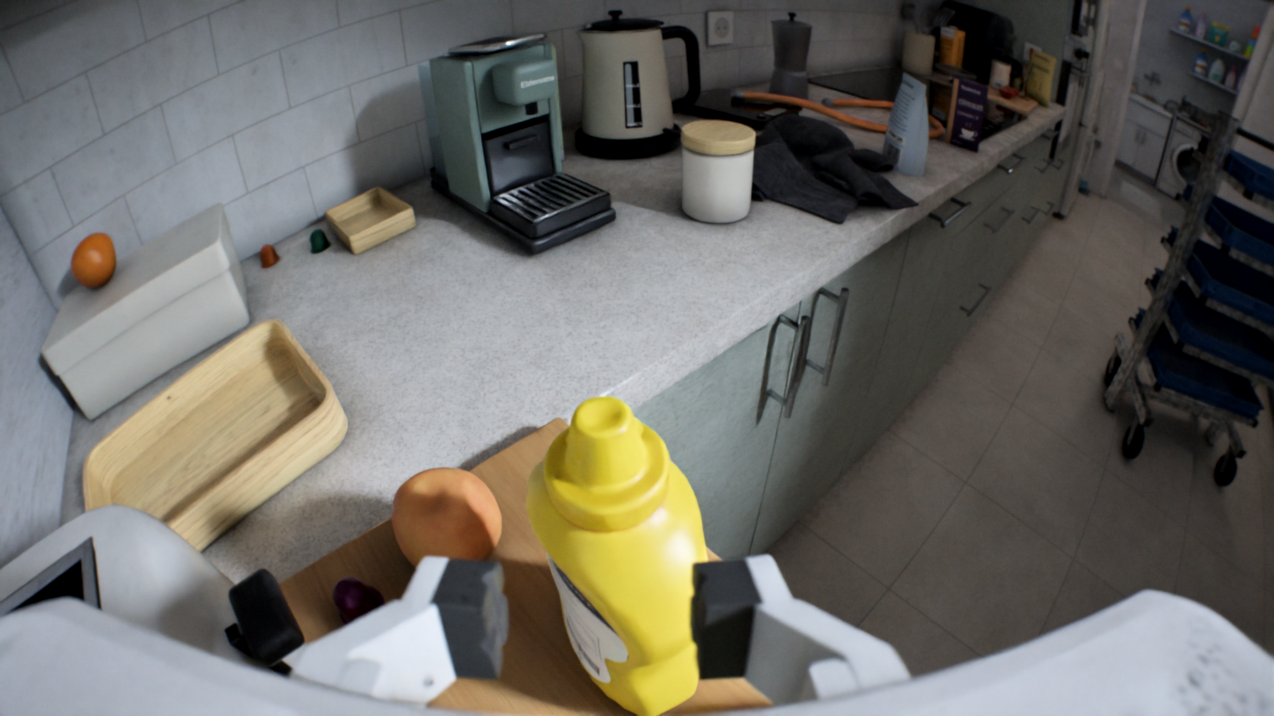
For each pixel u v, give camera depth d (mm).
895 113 834
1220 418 1280
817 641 74
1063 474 1406
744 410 774
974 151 986
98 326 418
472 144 643
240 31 533
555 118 697
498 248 675
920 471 1486
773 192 752
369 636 71
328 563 330
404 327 562
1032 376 1755
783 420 892
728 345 579
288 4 563
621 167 856
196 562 152
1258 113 1797
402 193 837
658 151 883
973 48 1622
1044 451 1487
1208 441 1367
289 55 612
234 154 629
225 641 131
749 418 798
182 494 379
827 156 820
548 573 333
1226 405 1131
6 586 97
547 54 636
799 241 669
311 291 630
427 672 81
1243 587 903
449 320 568
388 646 73
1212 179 930
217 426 445
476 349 531
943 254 1129
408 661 77
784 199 750
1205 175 957
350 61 687
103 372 445
